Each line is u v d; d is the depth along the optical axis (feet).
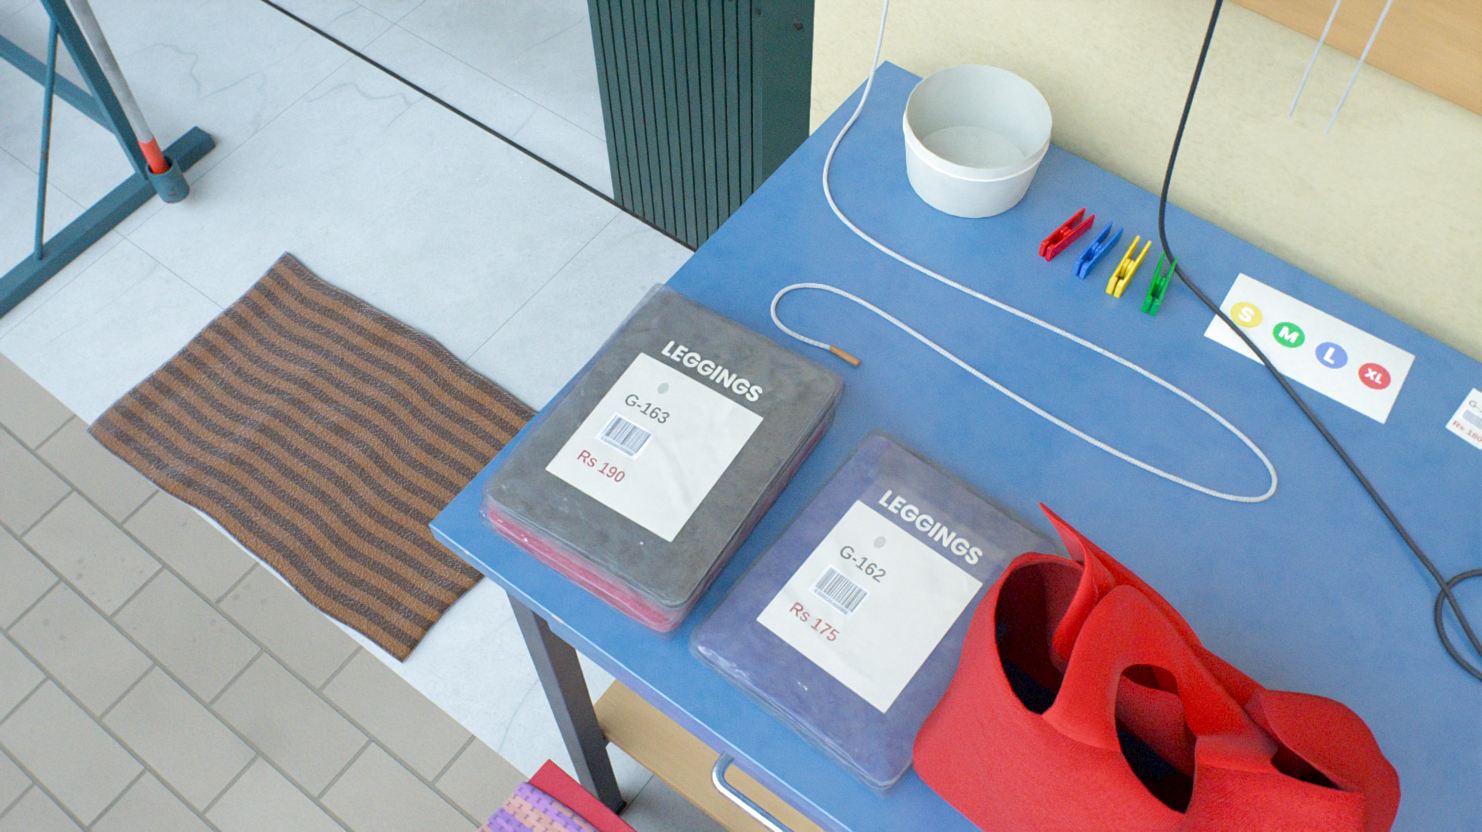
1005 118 3.756
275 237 6.832
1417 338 3.427
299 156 7.136
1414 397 3.328
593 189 6.970
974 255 3.581
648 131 6.148
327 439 6.148
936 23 3.895
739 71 5.408
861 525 3.042
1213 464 3.228
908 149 3.594
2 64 7.563
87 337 6.500
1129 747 2.852
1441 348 3.409
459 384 6.293
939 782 2.658
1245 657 2.959
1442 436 3.266
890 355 3.407
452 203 6.944
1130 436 3.273
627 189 6.644
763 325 3.461
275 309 6.557
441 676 5.546
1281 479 3.204
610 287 6.638
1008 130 3.774
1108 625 2.278
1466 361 3.387
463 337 6.480
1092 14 3.517
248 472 6.057
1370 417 3.297
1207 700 2.450
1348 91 2.977
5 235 6.862
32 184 7.053
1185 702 2.418
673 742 4.582
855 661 2.866
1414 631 2.988
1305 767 2.370
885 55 4.127
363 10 7.760
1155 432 3.278
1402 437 3.265
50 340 6.492
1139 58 3.523
